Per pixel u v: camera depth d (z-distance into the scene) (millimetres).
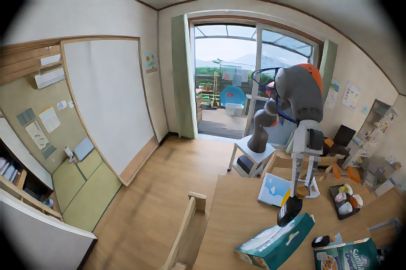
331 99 853
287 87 209
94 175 1216
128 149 1247
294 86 194
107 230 594
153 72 1404
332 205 254
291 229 143
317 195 351
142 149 1564
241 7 654
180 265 258
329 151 994
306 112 173
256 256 125
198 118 2549
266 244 160
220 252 270
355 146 683
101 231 543
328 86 726
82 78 446
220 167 1588
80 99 491
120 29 550
